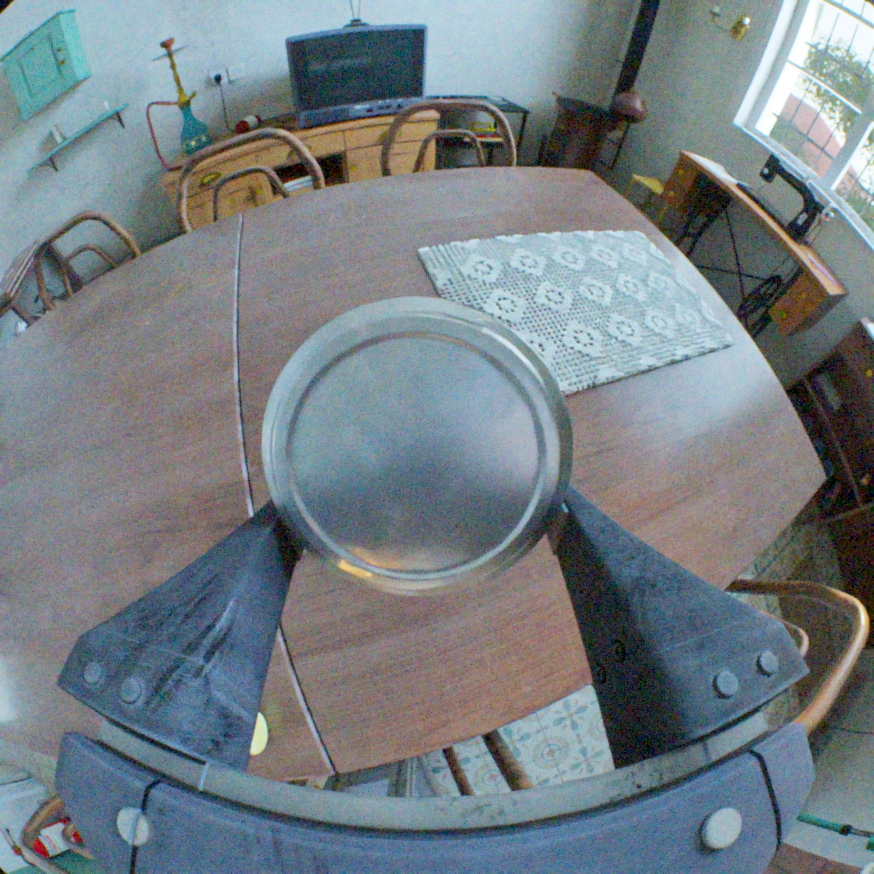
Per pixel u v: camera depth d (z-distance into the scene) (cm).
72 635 23.1
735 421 39.9
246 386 37.7
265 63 89.9
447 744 24.3
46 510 28.6
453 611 29.5
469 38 105.3
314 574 30.1
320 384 6.6
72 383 36.8
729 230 119.8
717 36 55.2
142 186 114.8
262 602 6.4
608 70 127.3
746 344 47.0
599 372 40.2
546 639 28.7
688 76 89.4
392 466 7.0
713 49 63.7
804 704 73.8
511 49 114.0
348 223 51.3
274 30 74.9
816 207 62.9
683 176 105.7
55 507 29.1
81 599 25.3
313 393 6.6
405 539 7.5
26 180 59.4
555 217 55.7
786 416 41.4
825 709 13.4
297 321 41.9
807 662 82.5
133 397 36.4
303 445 6.9
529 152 186.9
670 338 44.4
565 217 56.1
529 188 60.2
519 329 42.9
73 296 45.4
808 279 73.1
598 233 53.7
